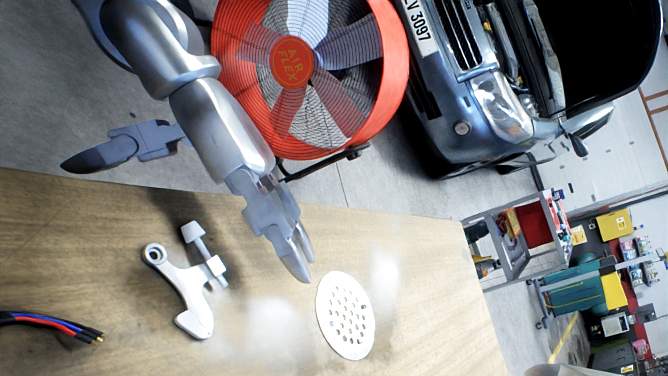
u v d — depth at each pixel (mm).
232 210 376
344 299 508
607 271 5068
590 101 3259
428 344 677
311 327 439
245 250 380
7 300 209
